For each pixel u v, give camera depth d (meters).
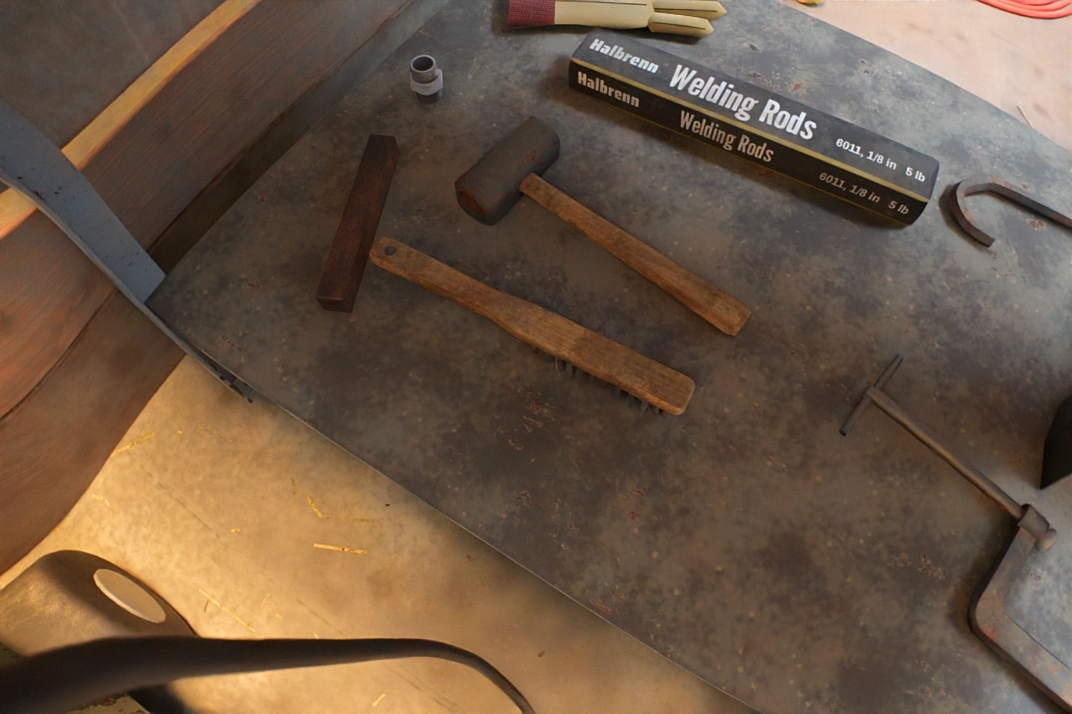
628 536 0.479
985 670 0.438
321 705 0.585
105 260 0.487
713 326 0.561
